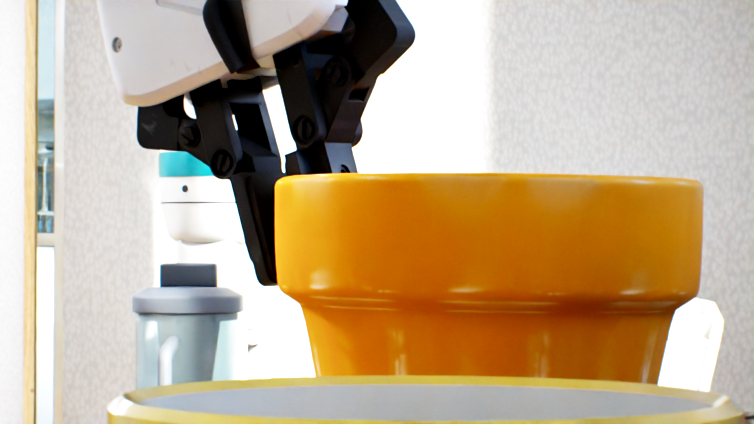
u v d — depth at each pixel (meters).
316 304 0.645
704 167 1.611
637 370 0.639
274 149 0.726
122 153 1.698
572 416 0.293
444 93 1.649
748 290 1.604
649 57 1.619
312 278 0.635
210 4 0.684
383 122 1.658
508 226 0.605
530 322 0.615
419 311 0.617
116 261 1.698
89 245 1.703
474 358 0.617
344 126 0.696
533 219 0.606
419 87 1.653
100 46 1.702
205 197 1.531
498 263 0.605
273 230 0.703
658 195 0.625
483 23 1.644
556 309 0.613
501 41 1.641
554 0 1.634
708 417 0.240
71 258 1.705
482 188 0.605
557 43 1.633
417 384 0.301
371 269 0.617
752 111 1.604
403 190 0.611
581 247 0.609
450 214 0.606
